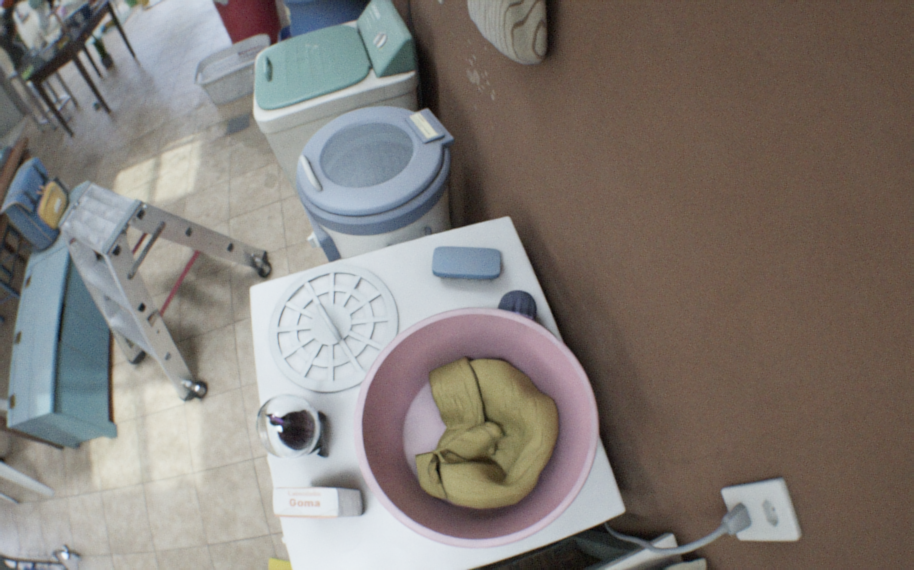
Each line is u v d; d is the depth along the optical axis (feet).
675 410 1.691
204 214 6.467
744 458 1.253
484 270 2.509
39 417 3.366
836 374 0.800
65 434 4.028
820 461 0.876
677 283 1.468
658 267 1.566
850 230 0.679
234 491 4.511
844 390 0.775
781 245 0.921
